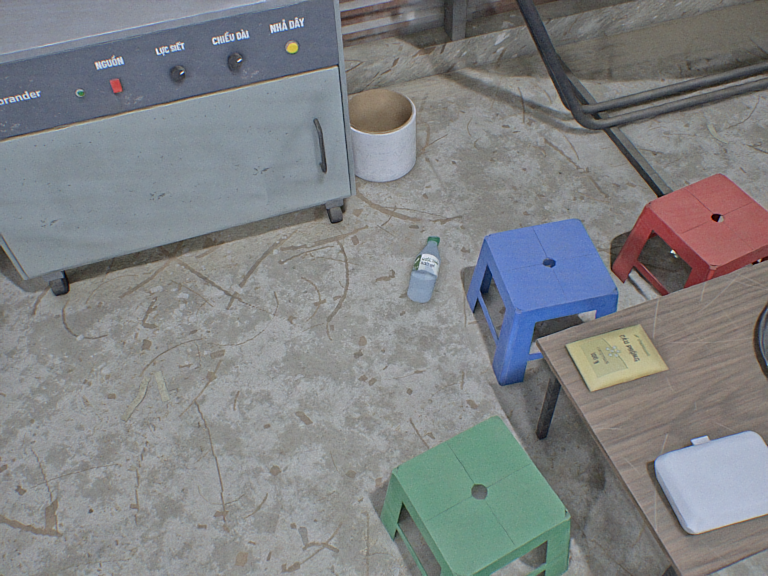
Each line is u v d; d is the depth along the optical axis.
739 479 1.198
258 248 2.122
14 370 1.885
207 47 1.584
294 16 1.595
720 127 2.389
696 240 1.742
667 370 1.406
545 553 1.554
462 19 2.477
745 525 1.216
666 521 1.224
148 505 1.648
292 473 1.685
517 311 1.636
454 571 1.282
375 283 2.027
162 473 1.695
